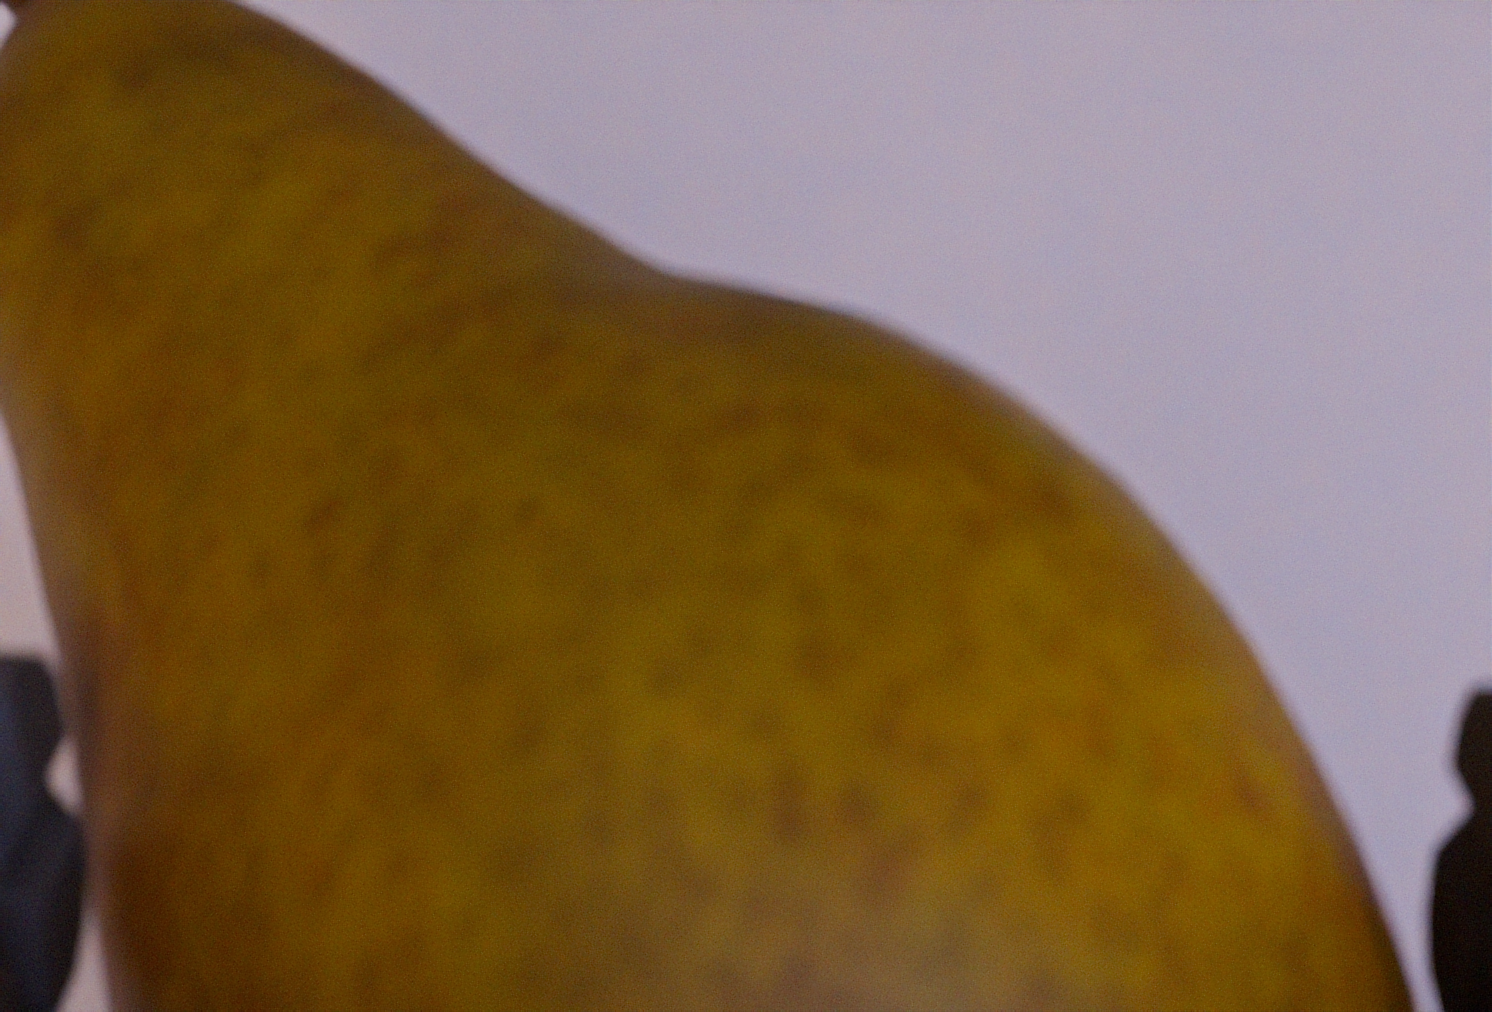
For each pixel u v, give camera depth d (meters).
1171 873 0.084
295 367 0.107
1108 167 0.429
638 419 0.094
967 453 0.093
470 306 0.106
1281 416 0.408
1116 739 0.085
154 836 0.098
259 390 0.107
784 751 0.081
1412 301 0.418
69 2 0.146
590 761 0.083
